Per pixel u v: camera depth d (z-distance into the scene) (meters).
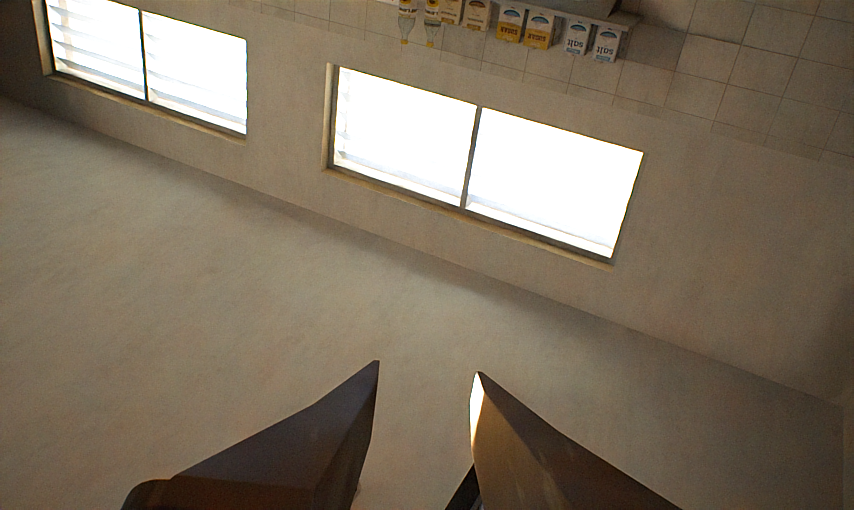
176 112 4.319
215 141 4.174
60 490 2.310
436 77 3.353
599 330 3.391
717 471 2.709
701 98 2.857
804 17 2.583
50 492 2.300
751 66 2.728
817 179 2.786
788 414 3.033
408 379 2.948
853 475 2.645
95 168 4.186
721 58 2.764
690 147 2.956
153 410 2.646
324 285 3.447
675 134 2.962
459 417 2.796
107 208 3.821
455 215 3.663
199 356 2.922
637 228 3.208
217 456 0.120
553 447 0.141
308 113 3.781
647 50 2.875
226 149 4.161
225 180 4.243
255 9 3.660
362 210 3.887
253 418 2.669
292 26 3.600
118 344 2.928
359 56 3.495
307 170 3.947
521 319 3.395
